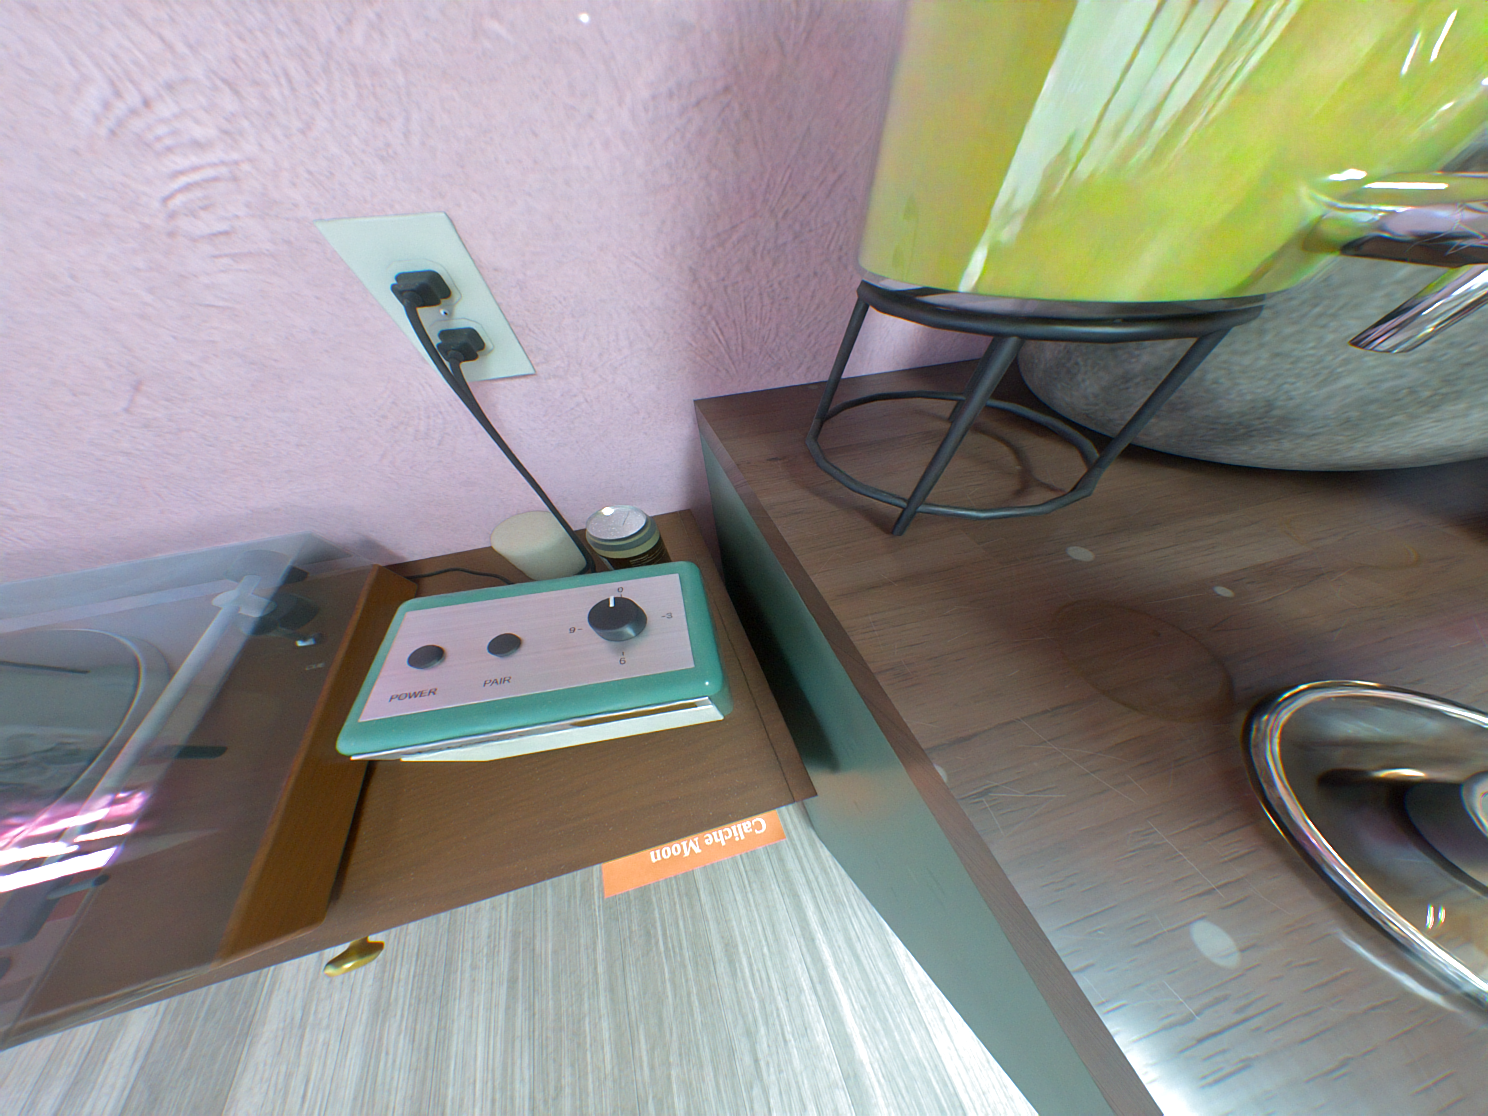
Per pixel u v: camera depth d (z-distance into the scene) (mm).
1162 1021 104
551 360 312
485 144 206
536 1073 595
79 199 189
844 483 230
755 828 680
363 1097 585
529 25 179
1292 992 107
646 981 657
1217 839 130
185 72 168
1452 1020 103
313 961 688
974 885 152
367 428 322
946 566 218
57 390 250
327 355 271
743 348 345
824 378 396
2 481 288
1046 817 136
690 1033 617
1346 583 200
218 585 433
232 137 185
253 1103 585
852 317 213
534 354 305
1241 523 233
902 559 223
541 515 415
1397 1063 98
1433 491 247
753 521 308
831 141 240
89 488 308
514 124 203
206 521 360
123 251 207
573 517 485
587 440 389
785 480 280
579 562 443
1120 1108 111
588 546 482
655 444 416
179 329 240
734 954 675
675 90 207
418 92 187
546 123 205
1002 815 137
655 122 215
